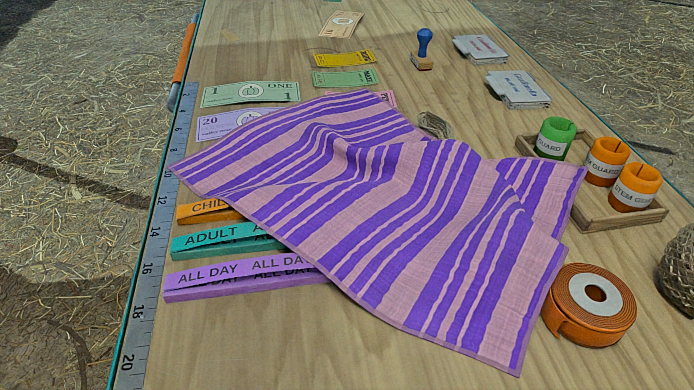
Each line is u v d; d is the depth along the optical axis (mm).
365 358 368
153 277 426
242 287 409
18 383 1129
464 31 921
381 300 402
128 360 361
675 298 402
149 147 1942
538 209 507
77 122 2091
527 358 369
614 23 3243
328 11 998
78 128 2051
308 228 444
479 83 744
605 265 447
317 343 378
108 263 1445
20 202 1660
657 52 2854
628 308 370
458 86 734
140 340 375
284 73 760
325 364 364
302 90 715
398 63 797
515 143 595
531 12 3366
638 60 2745
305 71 766
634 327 392
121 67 2541
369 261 418
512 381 354
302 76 752
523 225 396
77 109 2181
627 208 491
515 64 804
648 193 471
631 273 440
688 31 3179
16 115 2136
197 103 680
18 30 2983
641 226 491
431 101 695
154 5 3359
